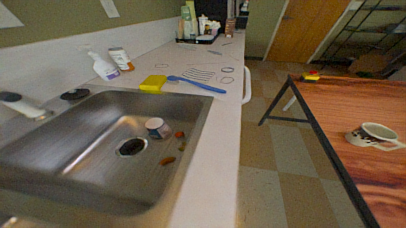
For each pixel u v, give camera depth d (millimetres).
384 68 2437
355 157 396
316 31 2410
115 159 442
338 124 504
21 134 314
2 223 301
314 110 570
